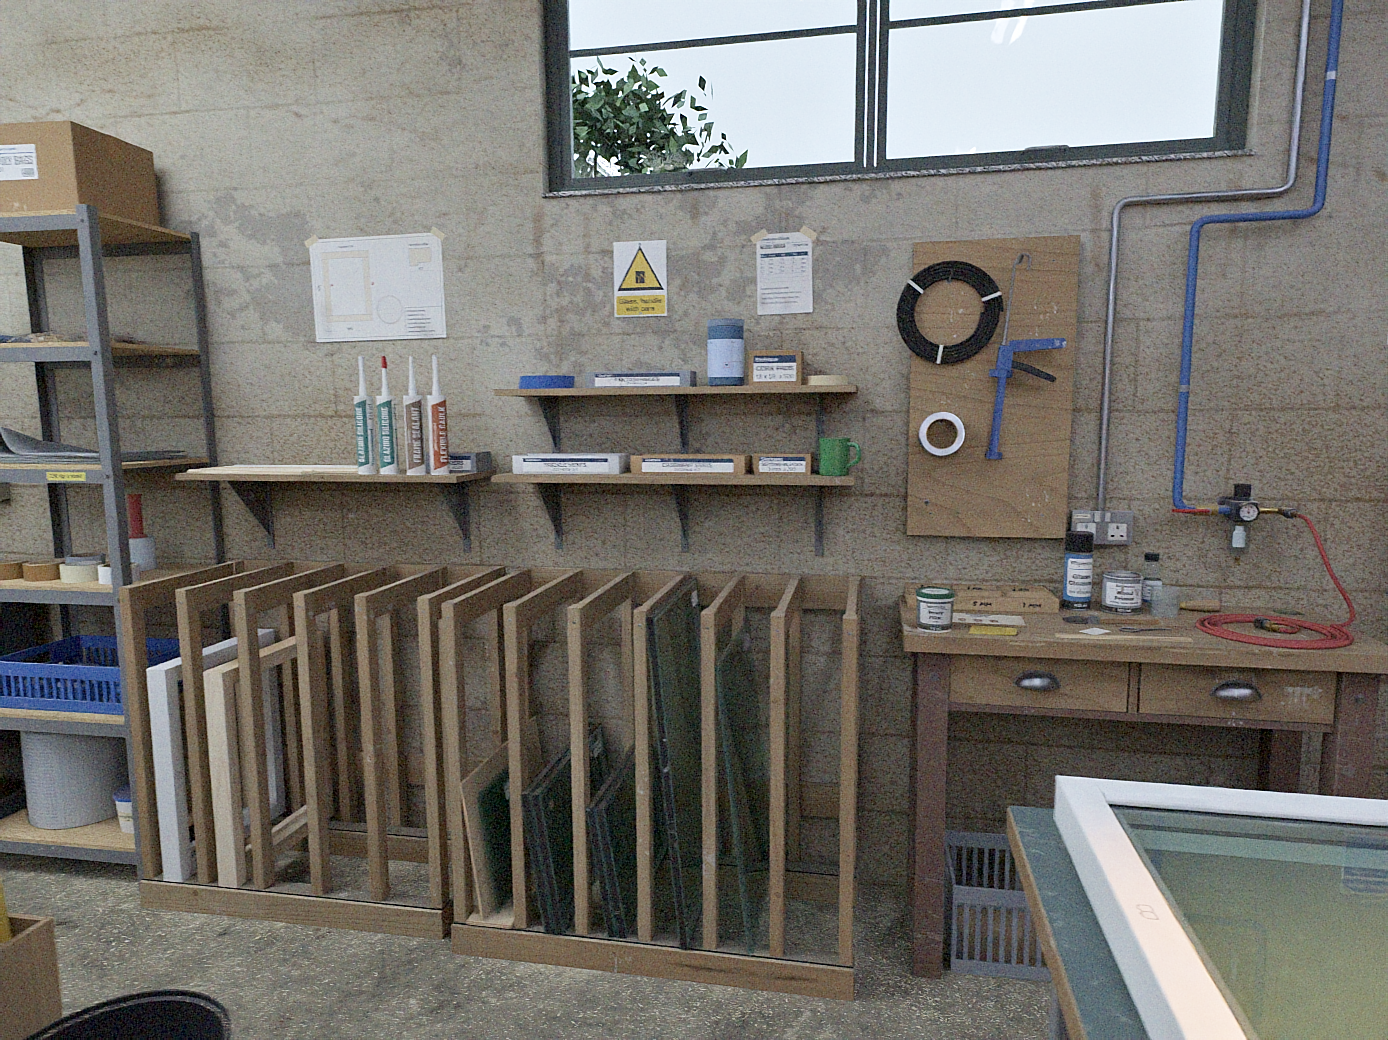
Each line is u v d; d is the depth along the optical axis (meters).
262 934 2.394
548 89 2.556
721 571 2.580
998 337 2.317
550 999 2.117
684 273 2.492
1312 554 2.274
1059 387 2.303
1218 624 2.087
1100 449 2.322
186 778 3.035
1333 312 2.198
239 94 2.683
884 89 2.393
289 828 2.726
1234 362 2.253
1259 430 2.262
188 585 2.637
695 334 2.508
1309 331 2.213
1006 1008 2.075
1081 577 2.263
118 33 2.734
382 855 2.391
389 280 2.662
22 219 2.426
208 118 2.713
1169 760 2.405
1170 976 0.719
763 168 2.480
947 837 2.462
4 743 2.946
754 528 2.545
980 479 2.370
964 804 2.528
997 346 2.320
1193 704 2.002
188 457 2.865
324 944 2.344
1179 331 2.268
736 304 2.475
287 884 2.487
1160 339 2.279
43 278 2.892
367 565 2.776
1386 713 2.288
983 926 2.363
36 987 1.445
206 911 2.491
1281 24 2.144
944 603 2.058
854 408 2.448
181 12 2.686
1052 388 2.307
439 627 2.706
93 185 2.501
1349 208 2.164
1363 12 2.110
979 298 2.314
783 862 2.105
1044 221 2.297
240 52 2.666
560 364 2.596
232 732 2.440
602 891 2.207
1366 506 2.237
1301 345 2.220
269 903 2.447
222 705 2.408
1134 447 2.323
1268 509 2.232
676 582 2.438
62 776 2.728
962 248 2.306
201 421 2.850
